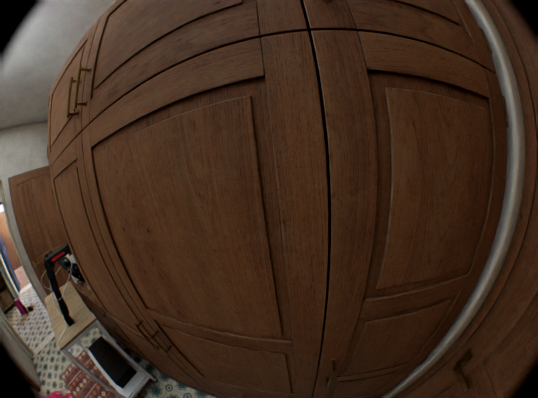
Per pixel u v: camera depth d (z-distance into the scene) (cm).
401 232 22.3
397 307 25.9
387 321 27.5
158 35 19.0
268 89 20.0
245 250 27.2
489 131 14.4
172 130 23.8
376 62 16.4
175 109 23.2
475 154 16.3
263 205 24.9
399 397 40.2
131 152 26.2
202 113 22.4
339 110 19.4
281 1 15.4
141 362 93.9
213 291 31.5
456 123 16.1
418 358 31.1
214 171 24.5
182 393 75.2
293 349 33.8
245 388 51.6
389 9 12.6
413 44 14.0
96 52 20.5
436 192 19.7
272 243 26.6
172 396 69.4
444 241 21.2
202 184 25.4
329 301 27.4
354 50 16.5
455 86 14.4
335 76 18.2
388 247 23.3
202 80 20.8
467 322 24.1
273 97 20.2
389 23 13.7
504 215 17.3
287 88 19.6
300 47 17.6
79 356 59.3
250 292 29.8
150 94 22.4
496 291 17.6
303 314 29.2
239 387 52.0
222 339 36.9
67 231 45.7
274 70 19.2
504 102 10.2
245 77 19.9
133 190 28.4
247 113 21.5
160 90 22.0
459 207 19.3
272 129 21.4
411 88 16.9
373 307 26.6
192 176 25.3
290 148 21.7
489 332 13.9
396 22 13.3
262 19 16.8
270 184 24.2
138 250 33.0
